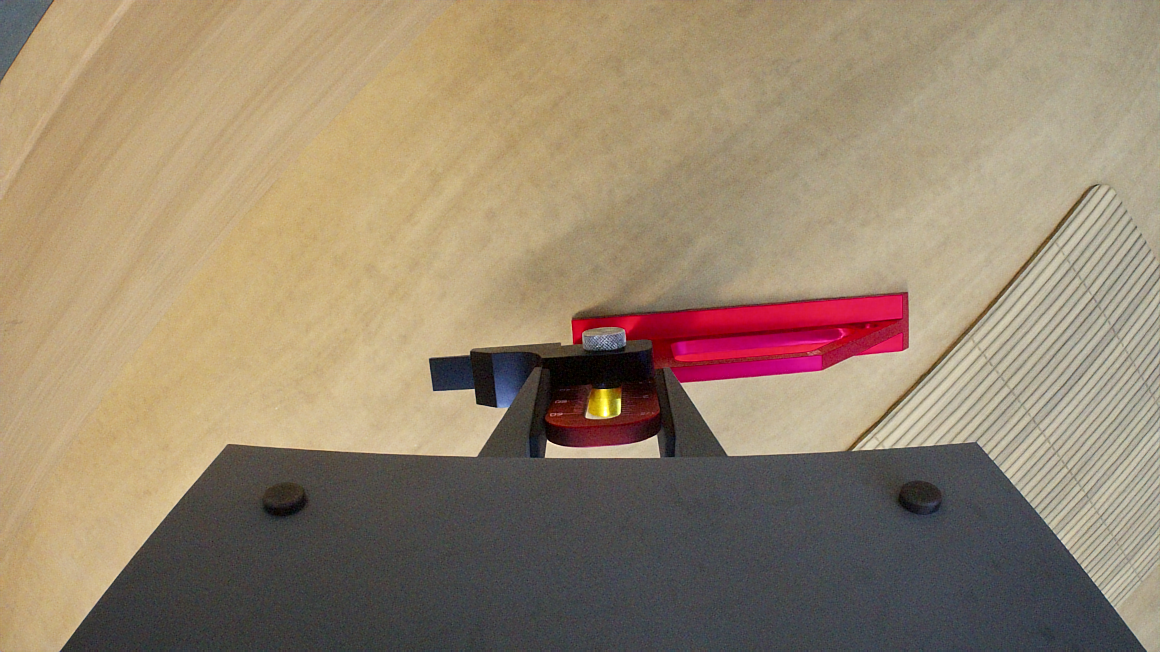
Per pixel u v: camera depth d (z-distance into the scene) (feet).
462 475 0.300
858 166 0.691
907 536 0.249
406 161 0.713
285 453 0.311
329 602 0.218
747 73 0.683
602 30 0.684
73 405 0.698
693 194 0.704
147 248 0.585
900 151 0.686
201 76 0.443
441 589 0.229
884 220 0.697
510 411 0.464
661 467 0.307
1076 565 0.217
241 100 0.520
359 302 0.737
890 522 0.259
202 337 0.754
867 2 0.664
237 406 0.764
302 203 0.725
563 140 0.702
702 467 0.306
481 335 0.735
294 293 0.740
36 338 0.510
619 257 0.717
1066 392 0.702
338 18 0.533
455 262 0.726
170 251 0.634
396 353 0.743
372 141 0.711
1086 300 0.686
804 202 0.699
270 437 0.767
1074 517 0.724
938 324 0.710
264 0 0.428
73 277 0.498
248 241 0.734
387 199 0.720
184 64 0.413
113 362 0.718
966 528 0.250
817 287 0.711
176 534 0.244
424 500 0.281
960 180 0.686
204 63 0.433
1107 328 0.689
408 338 0.740
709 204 0.705
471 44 0.692
